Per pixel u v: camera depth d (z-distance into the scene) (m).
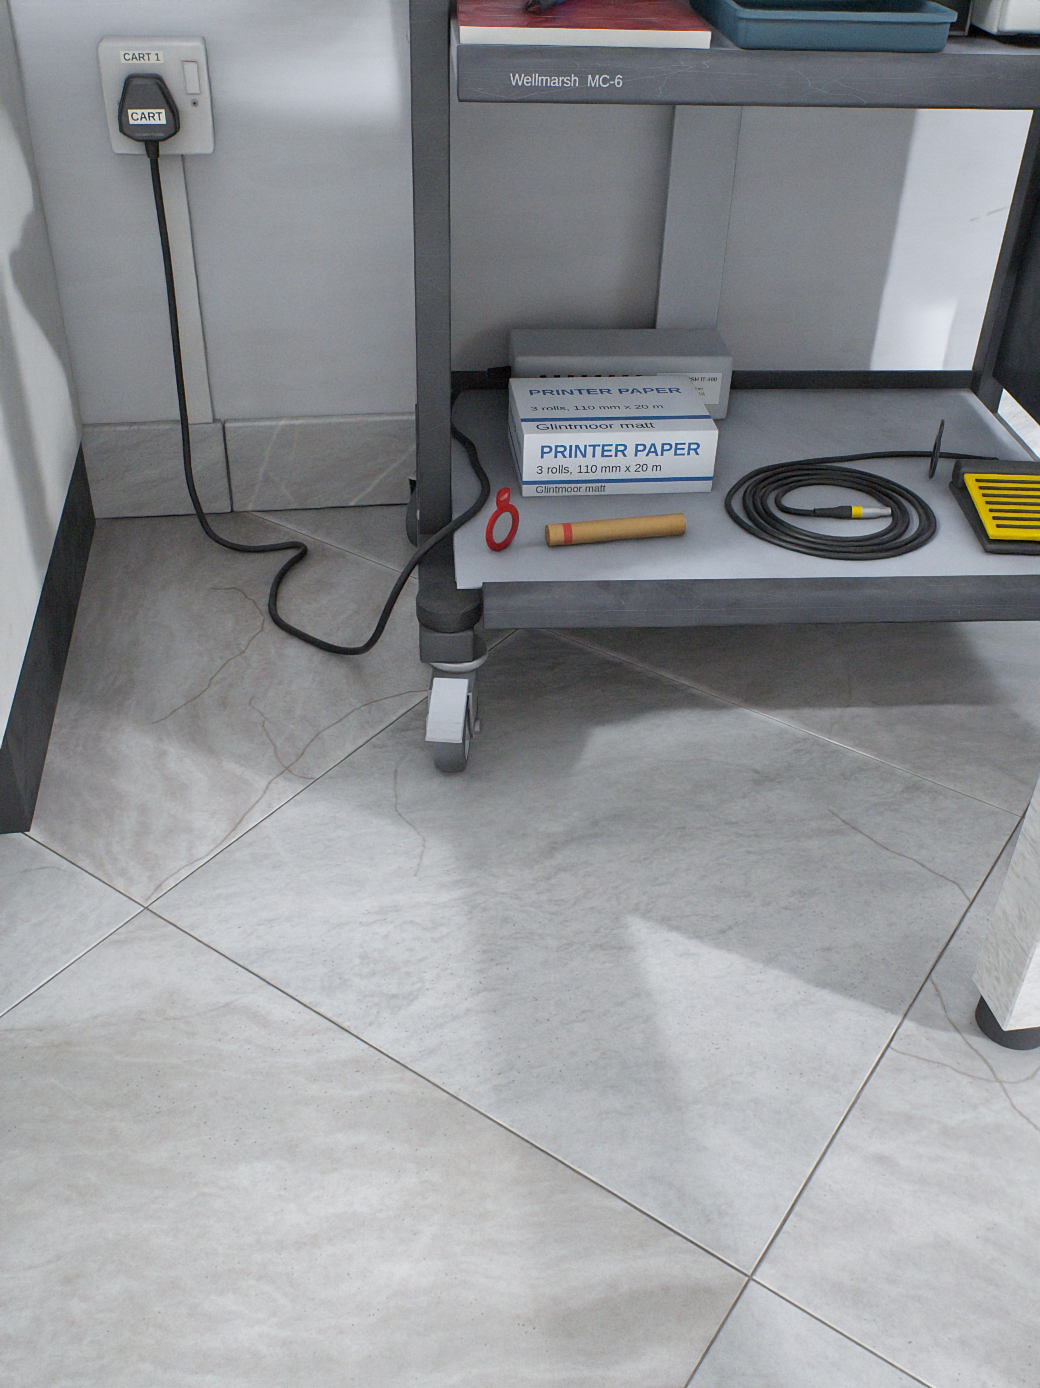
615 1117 0.757
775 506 1.080
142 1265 0.675
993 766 1.036
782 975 0.850
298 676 1.111
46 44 1.089
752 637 1.181
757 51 0.759
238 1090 0.765
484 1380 0.632
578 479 1.077
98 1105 0.754
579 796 0.992
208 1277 0.671
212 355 1.262
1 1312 0.653
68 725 1.046
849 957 0.864
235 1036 0.797
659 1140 0.745
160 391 1.275
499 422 1.203
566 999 0.828
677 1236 0.697
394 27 1.123
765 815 0.980
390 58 1.136
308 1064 0.782
